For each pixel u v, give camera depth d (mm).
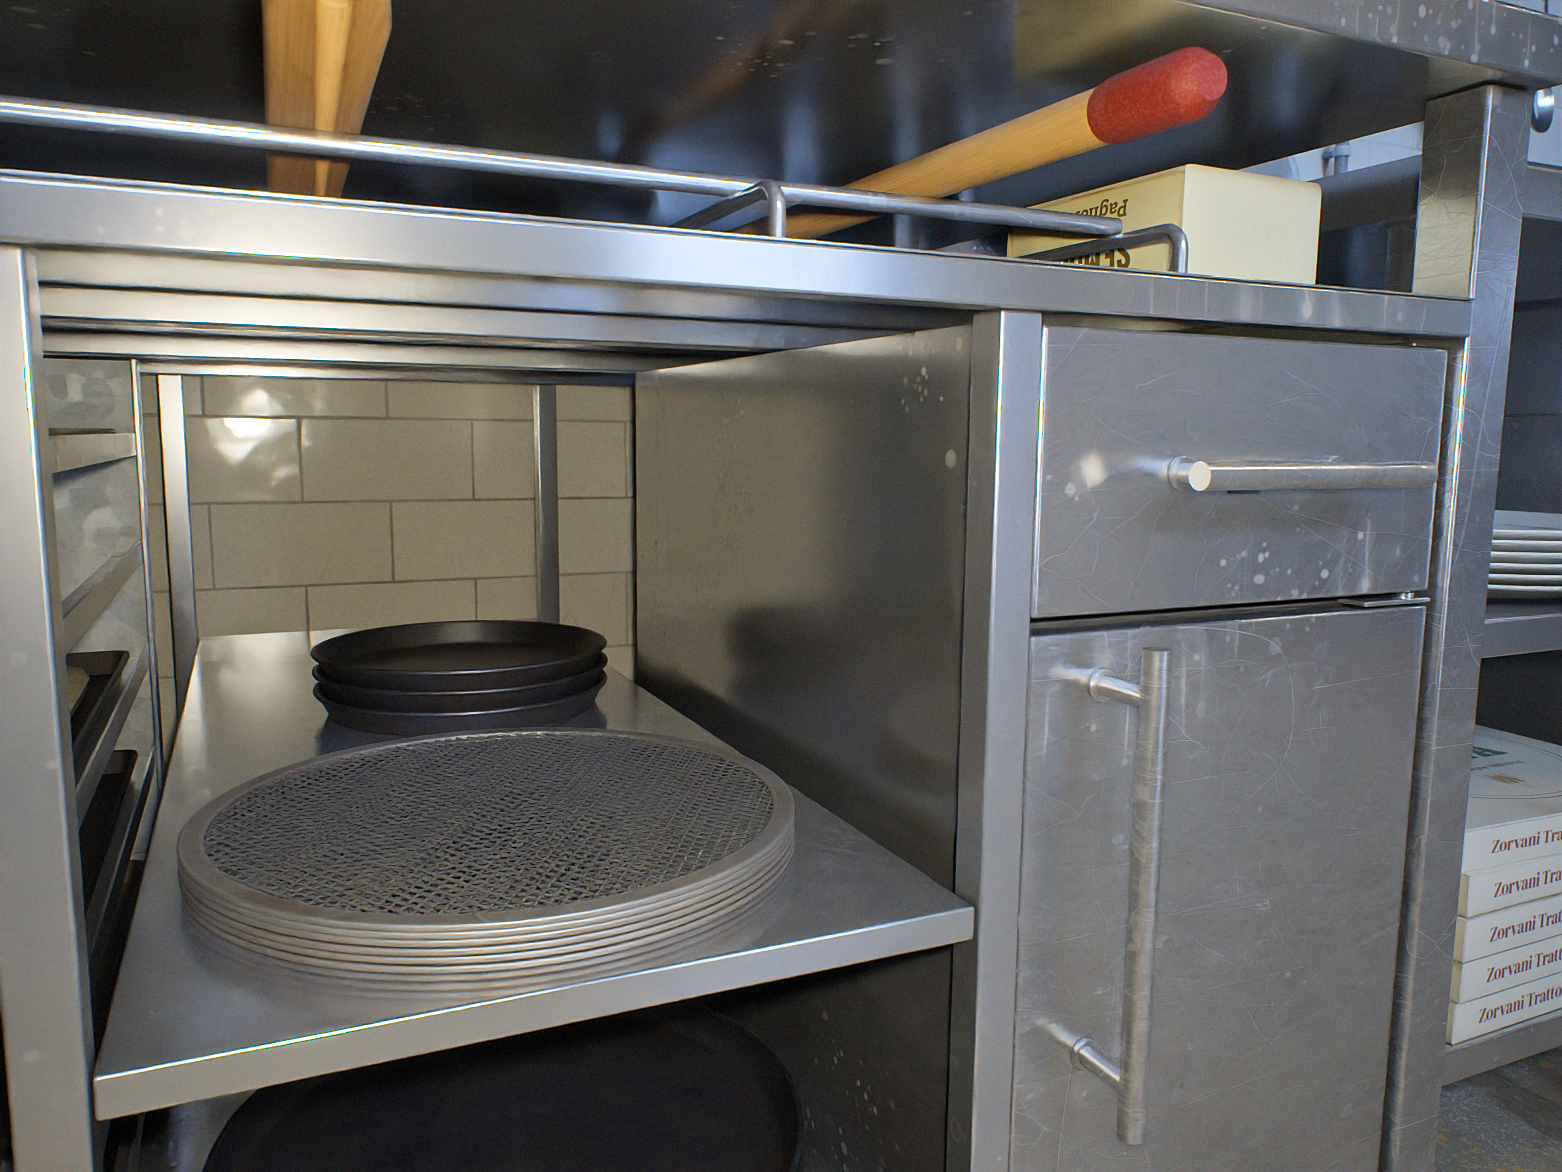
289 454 1336
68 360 955
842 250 477
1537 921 940
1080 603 566
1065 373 545
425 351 1034
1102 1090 614
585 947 499
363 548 1383
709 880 535
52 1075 398
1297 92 656
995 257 509
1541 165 795
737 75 634
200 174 893
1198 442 585
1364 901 684
